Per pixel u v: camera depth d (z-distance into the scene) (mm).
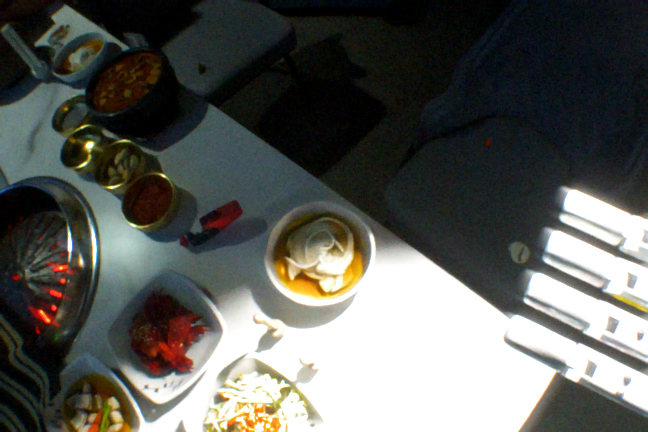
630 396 114
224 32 1106
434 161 849
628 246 133
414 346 445
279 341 465
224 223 514
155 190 554
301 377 444
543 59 748
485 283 732
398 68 1572
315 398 431
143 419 402
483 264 741
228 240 528
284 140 1470
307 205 500
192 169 584
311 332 466
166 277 481
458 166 836
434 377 427
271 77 1617
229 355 462
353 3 1649
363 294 479
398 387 427
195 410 407
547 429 949
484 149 848
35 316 529
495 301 731
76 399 426
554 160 820
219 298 495
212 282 505
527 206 780
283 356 456
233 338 471
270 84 1600
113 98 585
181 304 485
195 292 469
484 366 424
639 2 511
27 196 608
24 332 517
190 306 483
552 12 664
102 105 581
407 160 943
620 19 560
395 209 820
